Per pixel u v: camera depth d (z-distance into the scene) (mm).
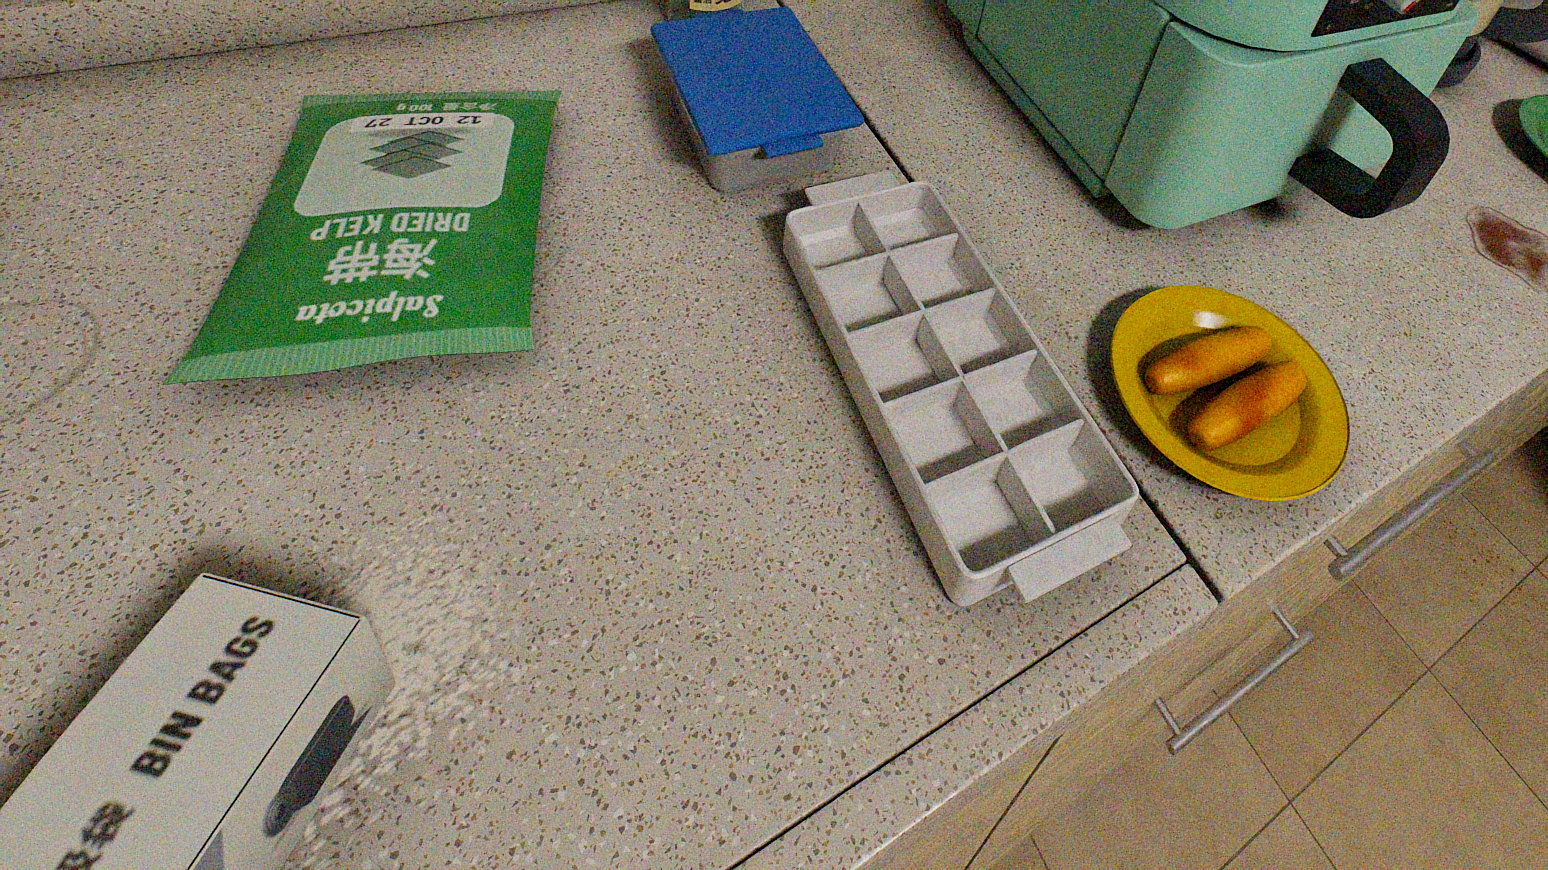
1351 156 660
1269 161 597
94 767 259
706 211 558
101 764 260
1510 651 1260
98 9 539
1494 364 579
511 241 482
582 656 353
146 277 450
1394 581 1311
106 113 530
